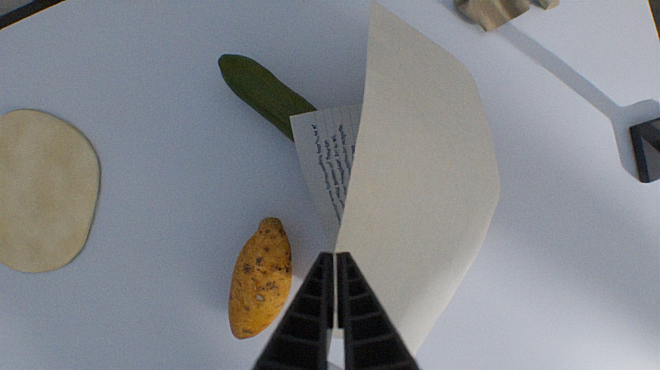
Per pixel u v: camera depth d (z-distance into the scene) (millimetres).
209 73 319
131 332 333
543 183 328
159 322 332
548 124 324
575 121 325
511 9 310
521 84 322
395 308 218
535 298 335
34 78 317
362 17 317
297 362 87
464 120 233
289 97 288
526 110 323
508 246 331
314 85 320
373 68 184
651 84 323
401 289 210
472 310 335
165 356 334
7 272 328
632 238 332
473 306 334
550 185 328
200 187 325
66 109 319
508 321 336
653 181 318
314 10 316
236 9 315
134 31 315
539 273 333
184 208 326
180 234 327
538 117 324
